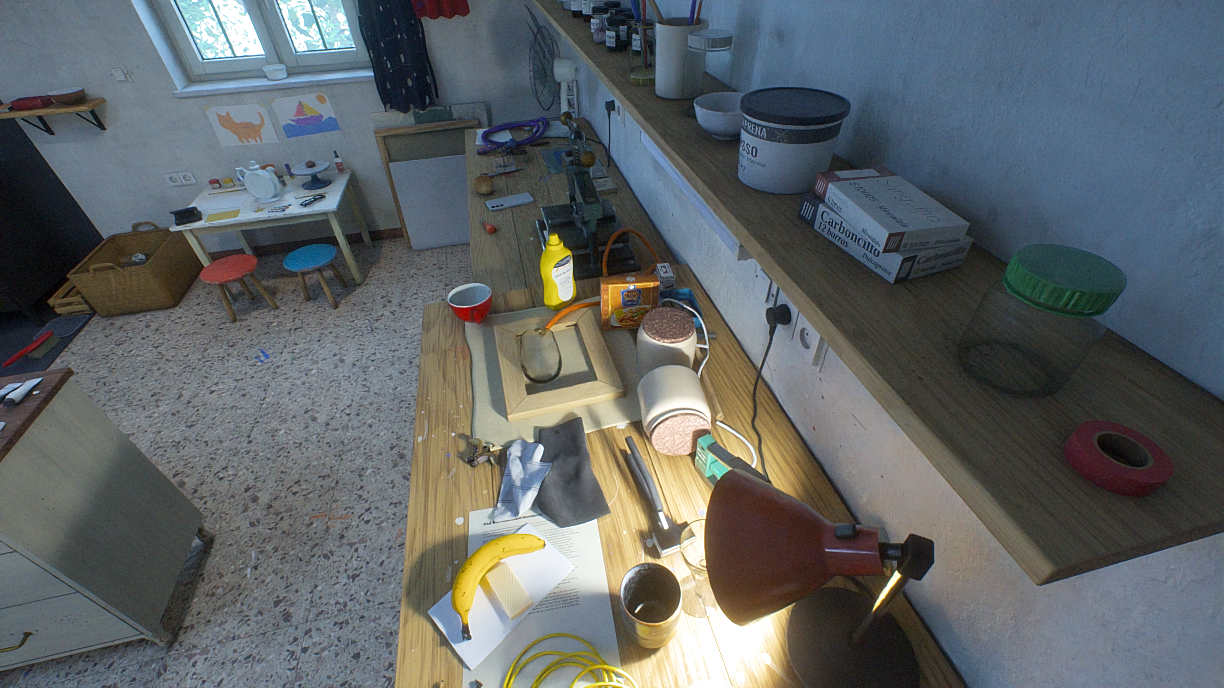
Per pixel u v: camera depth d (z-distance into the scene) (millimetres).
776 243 556
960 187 554
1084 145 431
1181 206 376
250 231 3253
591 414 1037
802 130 591
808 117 579
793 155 612
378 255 3321
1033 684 572
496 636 723
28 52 2499
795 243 555
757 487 627
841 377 831
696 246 1382
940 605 696
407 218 3242
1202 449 338
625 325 1227
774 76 871
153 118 2776
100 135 2768
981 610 627
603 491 902
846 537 548
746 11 923
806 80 787
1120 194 412
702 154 757
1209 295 369
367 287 3040
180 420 2275
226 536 1841
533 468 923
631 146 1863
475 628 732
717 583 576
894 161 640
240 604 1656
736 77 1002
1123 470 311
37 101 2519
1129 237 411
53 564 1232
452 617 745
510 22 2882
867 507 822
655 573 710
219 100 2794
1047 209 469
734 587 574
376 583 1695
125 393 2416
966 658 666
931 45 559
